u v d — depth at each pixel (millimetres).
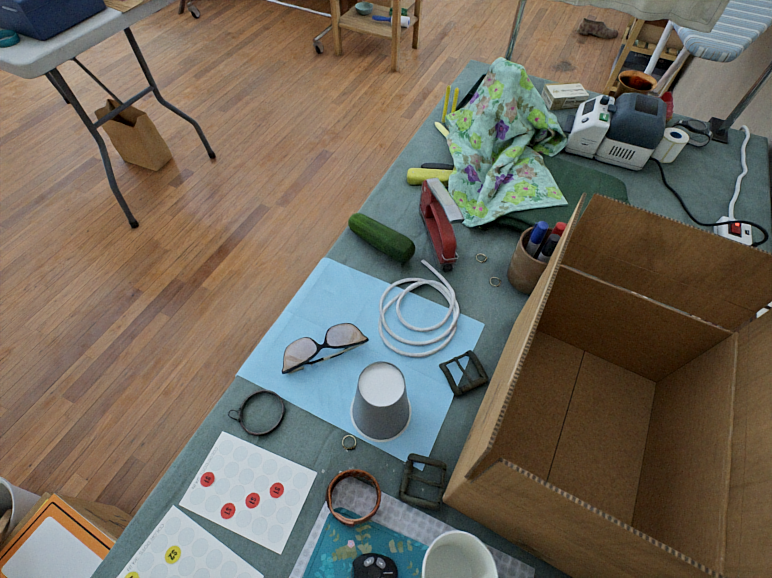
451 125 940
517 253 680
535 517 368
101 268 1641
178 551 505
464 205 833
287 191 1903
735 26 1010
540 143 924
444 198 685
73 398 1350
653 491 512
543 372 637
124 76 2401
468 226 807
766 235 689
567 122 943
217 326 1508
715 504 401
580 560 415
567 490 545
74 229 1750
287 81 2407
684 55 1359
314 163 2014
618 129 853
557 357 652
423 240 791
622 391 623
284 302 1570
